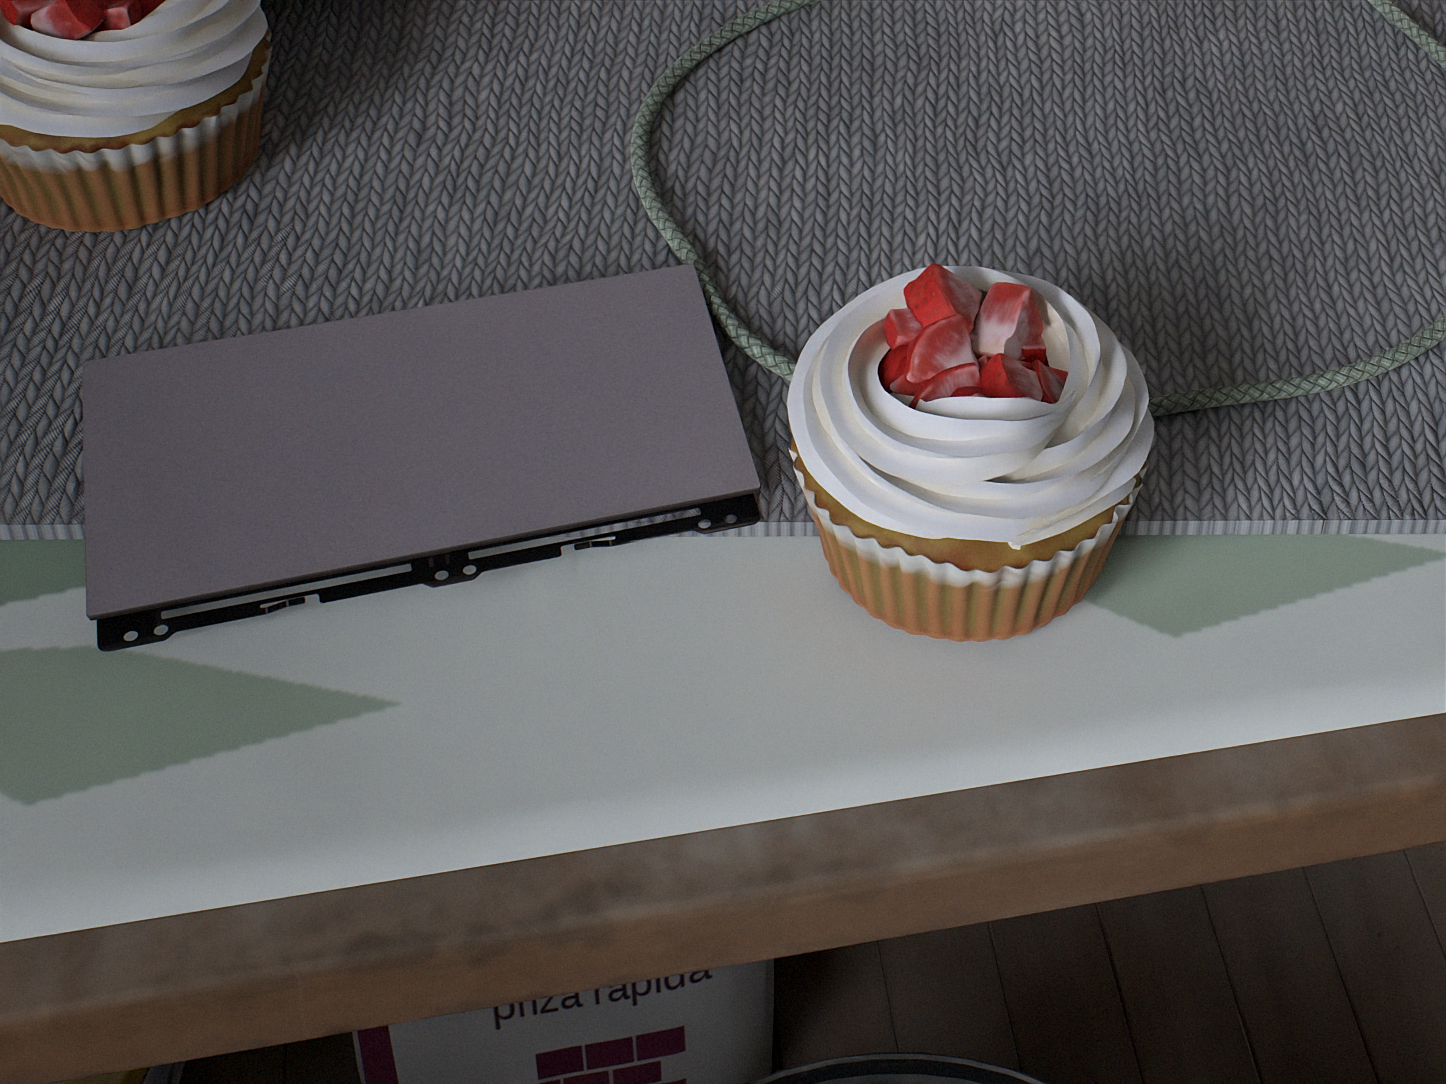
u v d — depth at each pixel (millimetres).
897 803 424
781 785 424
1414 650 461
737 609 454
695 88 571
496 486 460
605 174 543
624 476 465
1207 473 487
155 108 494
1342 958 1318
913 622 444
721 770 426
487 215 529
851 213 540
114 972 386
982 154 561
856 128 564
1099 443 436
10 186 508
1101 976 1296
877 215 540
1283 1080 1258
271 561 441
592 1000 1101
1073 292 526
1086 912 1326
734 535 468
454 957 396
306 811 412
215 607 444
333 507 452
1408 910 1346
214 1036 392
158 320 494
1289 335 521
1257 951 1317
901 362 437
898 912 419
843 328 445
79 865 400
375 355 485
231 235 516
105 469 455
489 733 428
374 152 542
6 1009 379
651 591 456
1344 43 608
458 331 492
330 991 392
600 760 425
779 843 415
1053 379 445
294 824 409
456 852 408
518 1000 407
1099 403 442
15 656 431
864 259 528
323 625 443
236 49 509
